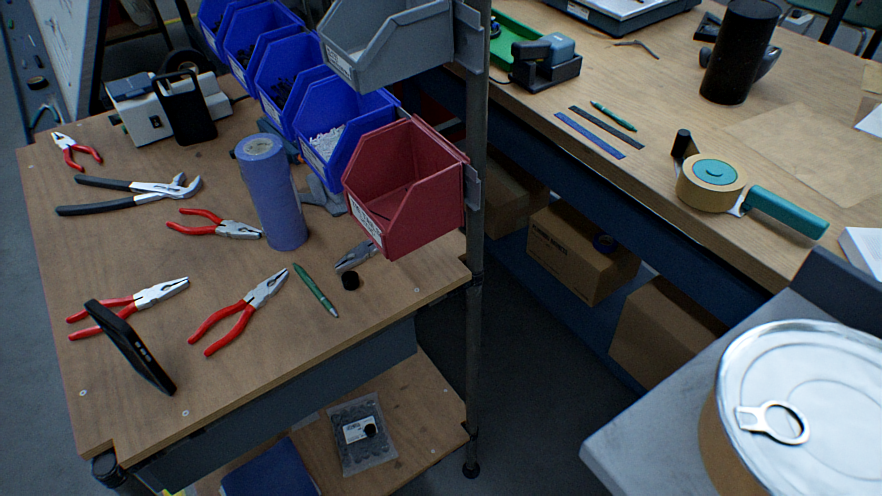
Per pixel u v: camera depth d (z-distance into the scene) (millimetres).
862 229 891
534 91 1260
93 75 1362
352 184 814
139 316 834
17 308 1960
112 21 2972
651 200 1035
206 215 976
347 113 953
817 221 885
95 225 981
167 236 956
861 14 2420
